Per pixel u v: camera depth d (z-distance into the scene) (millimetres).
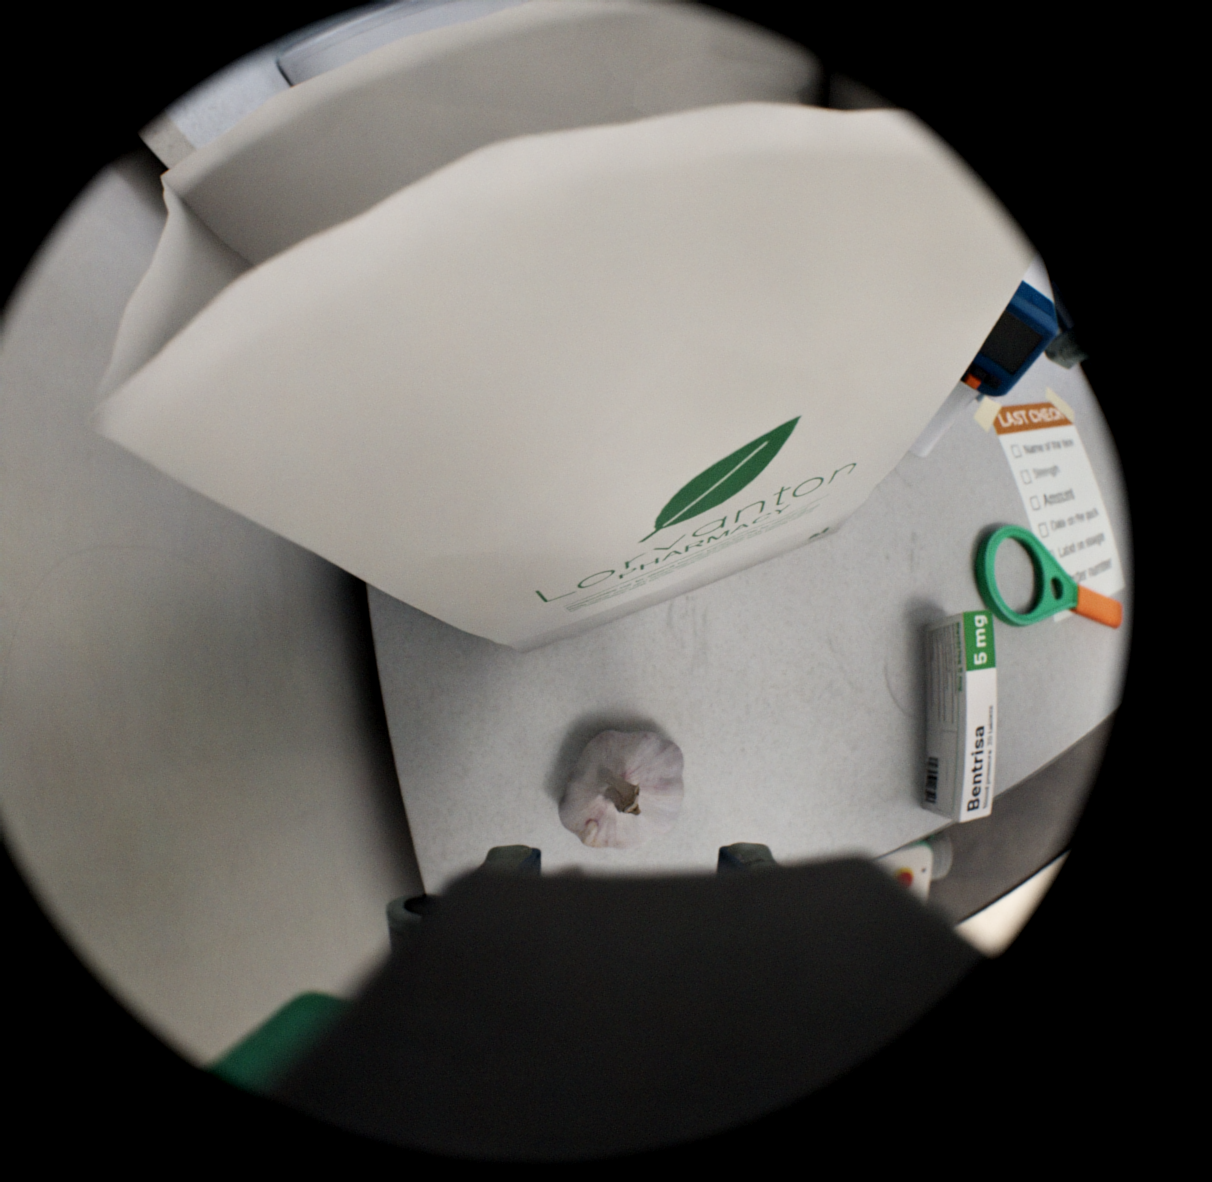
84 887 91
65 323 122
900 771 222
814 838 226
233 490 76
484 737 275
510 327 69
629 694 264
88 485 138
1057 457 227
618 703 265
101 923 90
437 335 65
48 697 105
